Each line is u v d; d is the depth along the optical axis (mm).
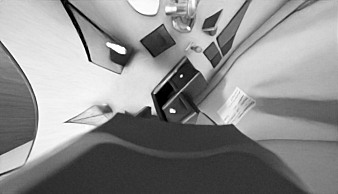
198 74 240
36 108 211
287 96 221
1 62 636
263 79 256
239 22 252
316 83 215
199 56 318
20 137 1021
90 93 211
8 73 668
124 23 146
